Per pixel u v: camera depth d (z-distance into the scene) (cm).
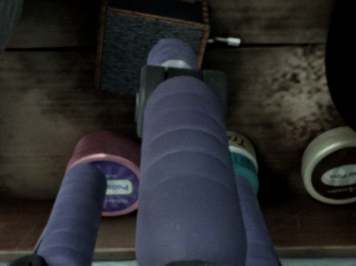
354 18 31.2
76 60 34.8
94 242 13.4
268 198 43.2
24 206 43.0
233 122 38.4
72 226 13.0
